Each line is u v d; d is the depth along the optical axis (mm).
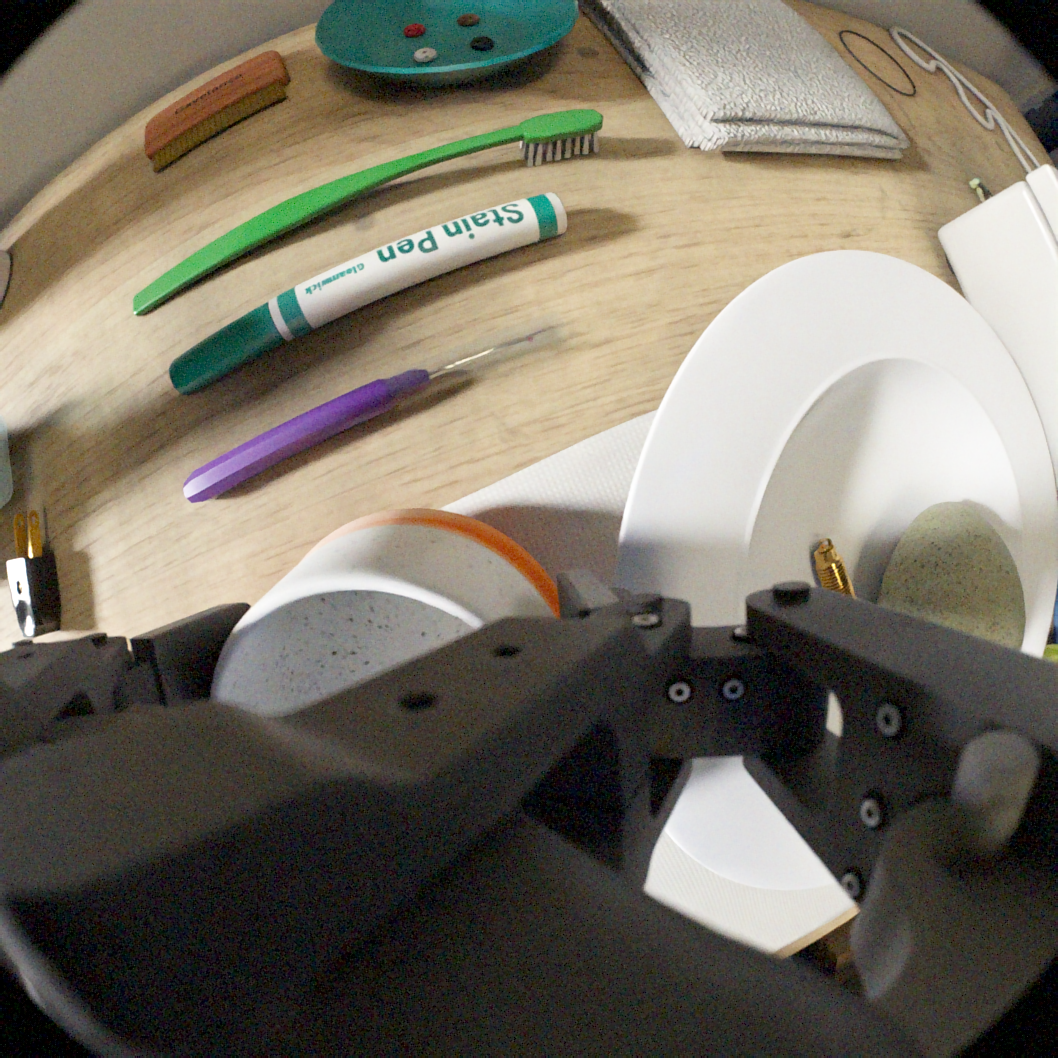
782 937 154
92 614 131
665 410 105
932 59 153
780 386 110
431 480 139
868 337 113
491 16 129
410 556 83
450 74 114
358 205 134
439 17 127
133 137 123
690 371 106
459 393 139
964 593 98
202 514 134
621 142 139
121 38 76
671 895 148
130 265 128
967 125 155
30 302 123
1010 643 87
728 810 112
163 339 131
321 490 137
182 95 124
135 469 131
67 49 58
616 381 142
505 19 129
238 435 134
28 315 123
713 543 110
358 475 137
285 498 136
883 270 110
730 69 119
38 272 122
